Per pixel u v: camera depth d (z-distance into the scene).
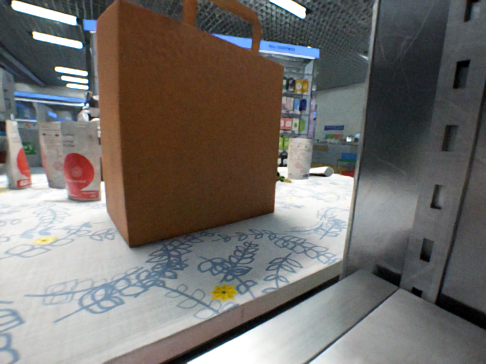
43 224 0.312
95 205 0.414
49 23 3.185
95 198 0.440
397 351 0.083
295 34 3.288
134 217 0.262
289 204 0.505
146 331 0.150
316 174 0.977
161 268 0.228
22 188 0.494
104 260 0.234
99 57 0.269
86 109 0.860
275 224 0.375
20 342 0.133
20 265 0.212
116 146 0.252
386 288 0.122
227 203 0.356
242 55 0.324
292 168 0.861
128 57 0.230
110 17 0.230
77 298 0.175
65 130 0.432
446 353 0.082
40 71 5.802
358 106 5.558
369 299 0.112
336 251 0.288
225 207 0.355
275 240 0.313
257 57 0.345
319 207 0.494
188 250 0.269
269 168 0.409
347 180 0.923
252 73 0.343
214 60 0.295
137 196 0.261
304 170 0.865
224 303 0.184
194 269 0.230
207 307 0.178
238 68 0.323
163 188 0.280
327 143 5.855
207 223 0.336
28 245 0.251
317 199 0.566
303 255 0.274
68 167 0.431
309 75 2.932
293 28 3.126
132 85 0.237
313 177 0.953
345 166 5.348
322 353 0.081
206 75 0.292
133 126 0.245
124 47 0.226
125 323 0.156
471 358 0.080
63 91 7.648
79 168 0.425
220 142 0.326
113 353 0.132
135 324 0.155
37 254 0.234
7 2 2.656
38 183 0.560
